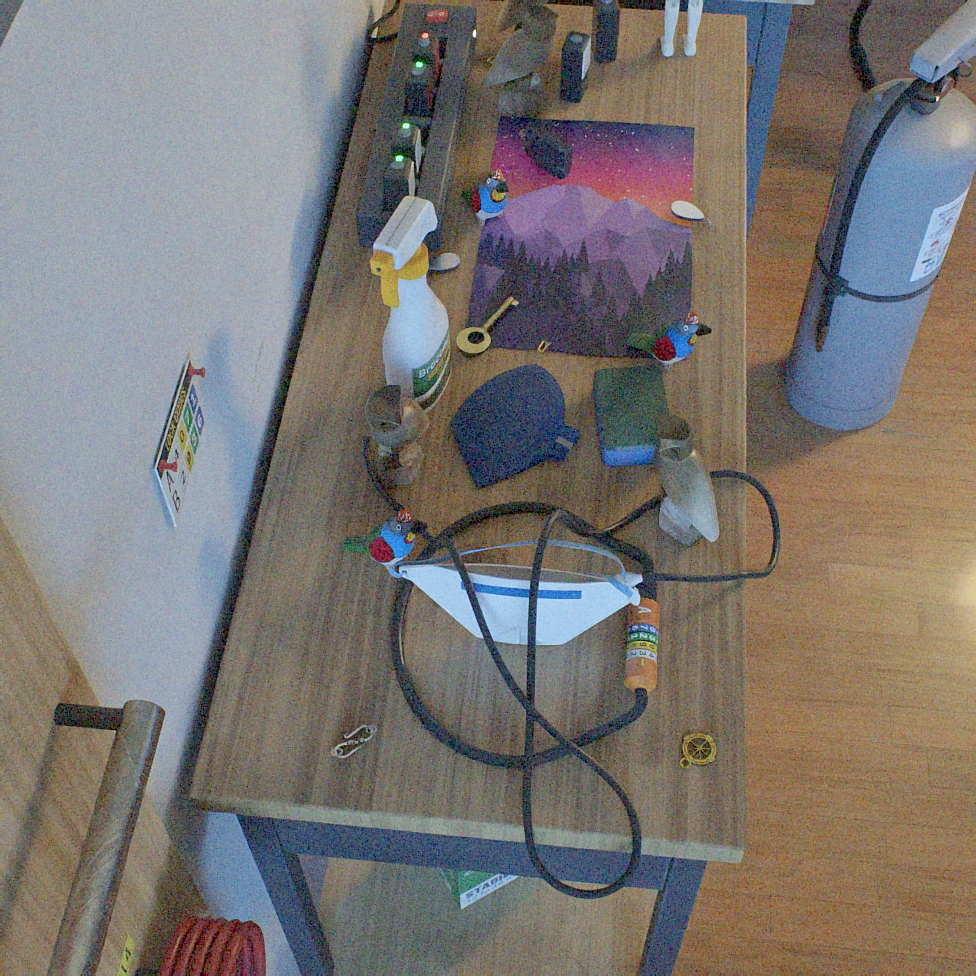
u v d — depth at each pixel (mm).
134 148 907
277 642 1181
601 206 1485
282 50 1279
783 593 2258
